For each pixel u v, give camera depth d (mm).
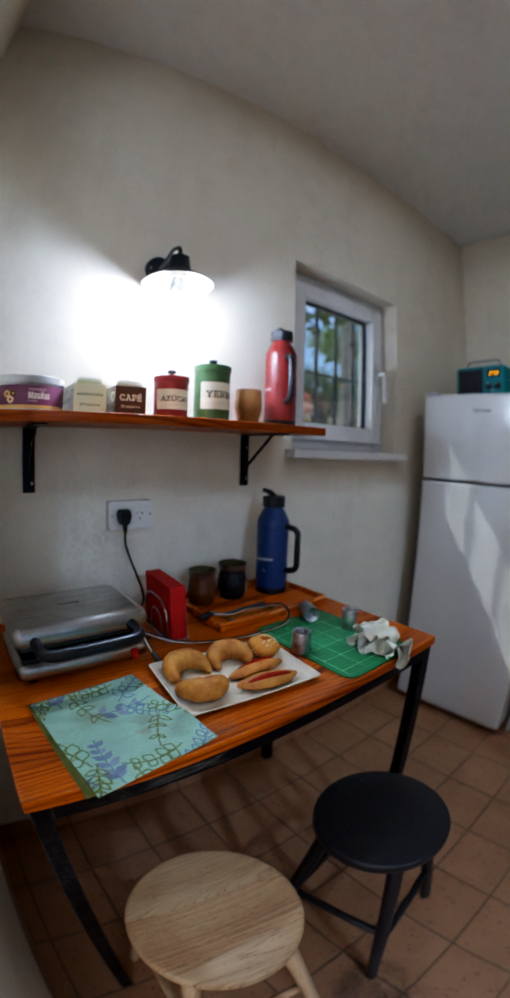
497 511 1470
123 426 895
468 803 1083
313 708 656
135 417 810
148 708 608
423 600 1747
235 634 926
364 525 1656
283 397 1145
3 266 765
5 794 847
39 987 326
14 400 683
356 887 802
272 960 352
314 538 1482
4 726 498
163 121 924
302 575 1465
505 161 1207
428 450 1710
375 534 1711
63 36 649
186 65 884
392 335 1699
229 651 779
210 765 539
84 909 408
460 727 1543
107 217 897
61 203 815
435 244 1875
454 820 1016
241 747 572
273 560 1180
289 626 975
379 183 1555
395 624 989
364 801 719
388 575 1811
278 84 991
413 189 1582
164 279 938
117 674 709
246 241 1169
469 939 554
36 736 493
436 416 1668
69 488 945
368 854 569
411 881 797
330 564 1552
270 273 1240
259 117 1124
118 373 988
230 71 925
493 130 1041
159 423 844
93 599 785
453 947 542
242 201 1139
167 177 974
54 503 925
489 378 1614
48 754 460
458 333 2058
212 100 1002
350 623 951
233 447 1229
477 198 1541
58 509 932
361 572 1680
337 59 845
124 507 1014
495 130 1037
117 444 1010
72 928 590
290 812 1127
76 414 735
